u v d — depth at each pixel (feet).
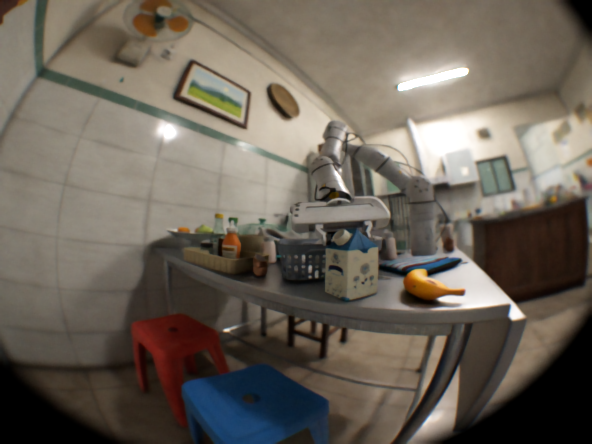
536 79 4.197
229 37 5.038
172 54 3.414
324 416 0.421
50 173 1.632
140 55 2.631
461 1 2.796
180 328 1.547
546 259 1.565
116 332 1.575
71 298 1.354
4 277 0.692
